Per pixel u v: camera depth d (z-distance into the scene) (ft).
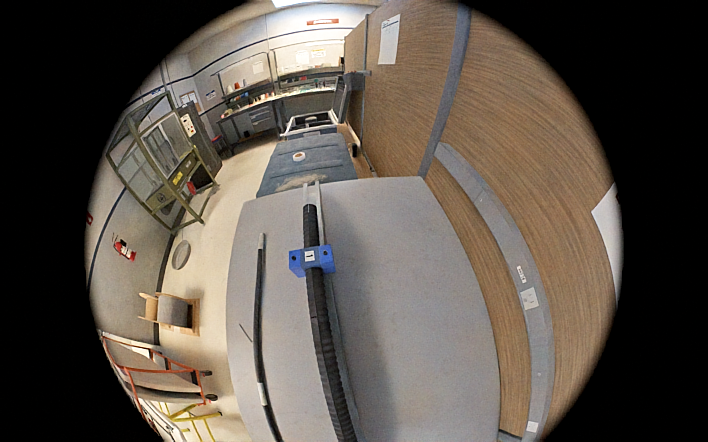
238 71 3.677
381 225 1.203
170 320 2.064
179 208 4.901
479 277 1.011
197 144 4.616
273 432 0.445
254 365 0.680
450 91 0.678
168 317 2.041
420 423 0.529
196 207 5.468
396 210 1.280
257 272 0.966
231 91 4.533
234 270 1.003
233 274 0.987
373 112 2.368
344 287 0.976
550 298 0.375
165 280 3.563
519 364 0.484
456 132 0.879
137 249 2.145
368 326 0.865
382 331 0.850
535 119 0.231
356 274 1.018
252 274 0.996
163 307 2.029
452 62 0.453
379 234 1.164
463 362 0.715
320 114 4.574
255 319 0.818
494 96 0.392
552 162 0.258
